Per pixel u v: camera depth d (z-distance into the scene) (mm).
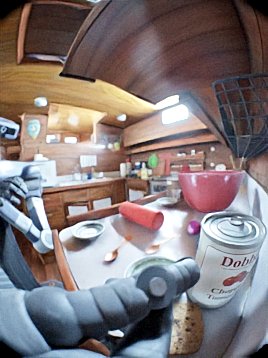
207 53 101
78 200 1307
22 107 928
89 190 1399
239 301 56
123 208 393
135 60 146
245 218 102
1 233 295
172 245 234
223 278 66
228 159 1120
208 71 149
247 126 396
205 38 69
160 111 1588
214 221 116
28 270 384
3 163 285
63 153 1606
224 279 65
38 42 245
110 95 1181
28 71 451
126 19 54
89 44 93
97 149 1993
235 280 59
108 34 80
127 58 139
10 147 2157
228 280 63
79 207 1206
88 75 172
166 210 461
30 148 1244
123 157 2373
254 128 258
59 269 120
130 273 147
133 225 352
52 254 1024
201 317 55
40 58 403
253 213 243
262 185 194
